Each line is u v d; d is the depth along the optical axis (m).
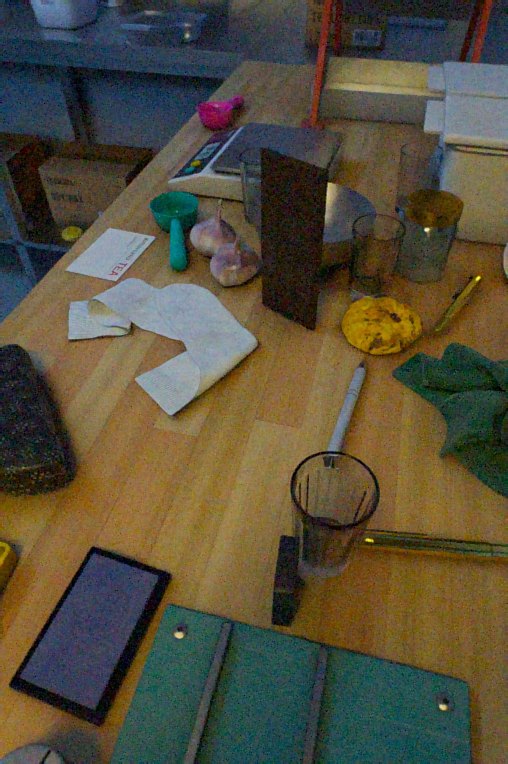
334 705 0.305
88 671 0.315
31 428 0.411
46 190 1.946
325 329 0.553
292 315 0.555
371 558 0.376
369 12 0.901
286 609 0.320
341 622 0.345
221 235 0.618
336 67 1.101
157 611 0.350
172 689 0.311
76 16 1.430
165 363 0.513
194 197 0.690
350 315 0.539
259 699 0.307
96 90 2.126
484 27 0.842
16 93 2.219
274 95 1.069
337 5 1.003
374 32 1.279
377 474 0.426
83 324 0.554
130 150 1.998
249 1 1.642
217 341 0.531
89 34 1.413
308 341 0.540
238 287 0.606
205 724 0.296
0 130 2.362
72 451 0.442
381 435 0.454
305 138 0.793
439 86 0.694
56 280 0.615
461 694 0.309
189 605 0.353
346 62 1.090
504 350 0.530
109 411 0.473
